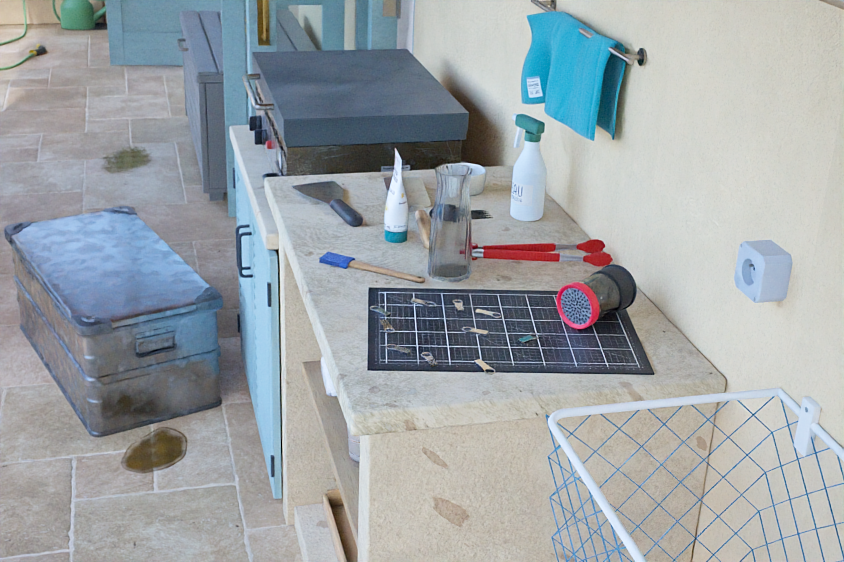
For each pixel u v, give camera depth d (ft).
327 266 7.128
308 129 8.825
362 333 6.341
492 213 8.036
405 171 8.754
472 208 8.108
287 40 17.126
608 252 7.464
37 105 20.002
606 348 6.268
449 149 9.192
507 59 9.162
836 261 5.036
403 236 7.494
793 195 5.328
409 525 5.996
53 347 11.413
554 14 7.643
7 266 14.014
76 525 9.516
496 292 6.857
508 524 6.150
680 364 6.155
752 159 5.658
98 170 17.171
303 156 8.926
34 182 16.624
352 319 6.490
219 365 12.010
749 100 5.647
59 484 10.023
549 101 7.534
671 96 6.452
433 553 6.111
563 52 7.401
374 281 6.956
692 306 6.379
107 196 16.233
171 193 16.430
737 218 5.838
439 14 11.022
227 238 15.042
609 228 7.422
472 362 6.071
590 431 6.023
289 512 9.550
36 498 9.829
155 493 9.956
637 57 6.737
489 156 9.795
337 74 9.968
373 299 6.710
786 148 5.358
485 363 6.035
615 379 5.983
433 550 6.102
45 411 11.079
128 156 17.772
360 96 9.381
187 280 11.143
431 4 11.280
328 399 8.487
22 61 22.405
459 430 5.823
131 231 12.181
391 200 7.380
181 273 11.282
